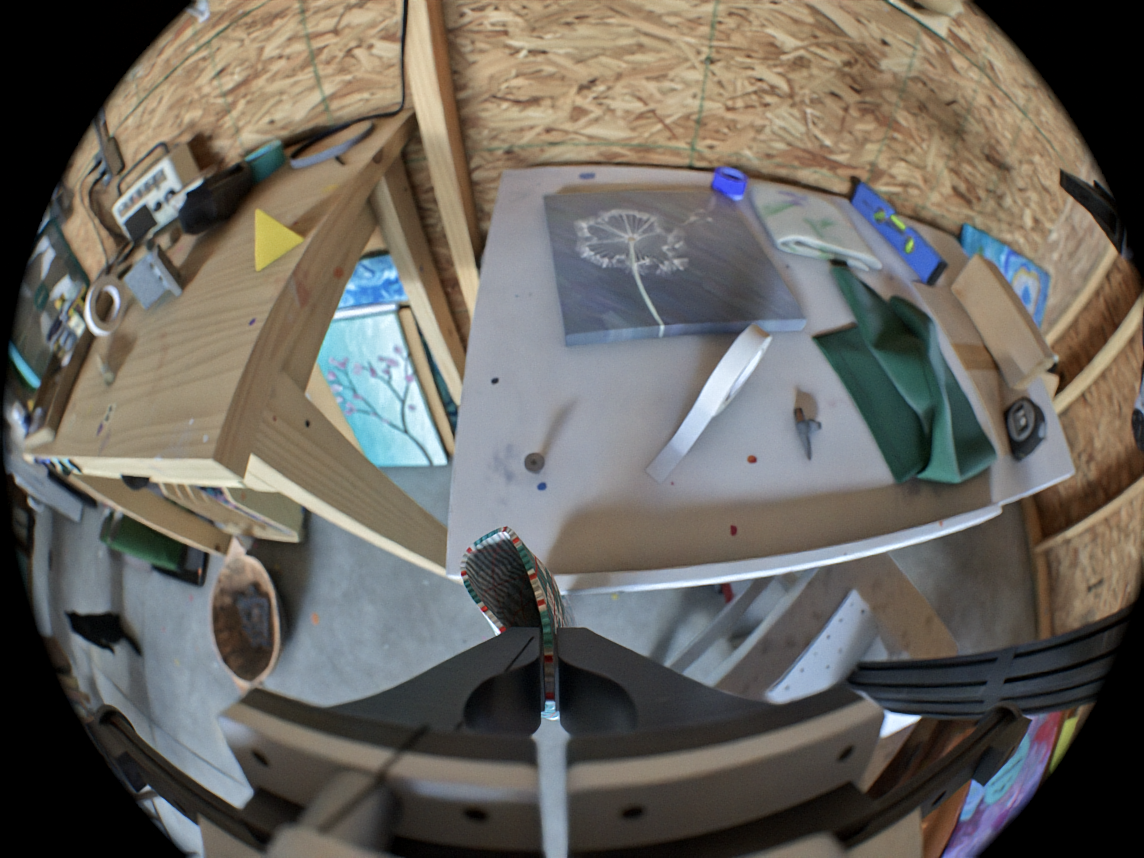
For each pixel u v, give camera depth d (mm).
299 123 420
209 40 169
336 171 350
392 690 59
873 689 379
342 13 266
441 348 826
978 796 193
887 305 406
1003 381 367
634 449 320
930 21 177
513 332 375
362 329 795
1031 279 597
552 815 697
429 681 65
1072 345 720
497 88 453
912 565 982
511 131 525
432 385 958
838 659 478
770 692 471
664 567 276
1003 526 1008
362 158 361
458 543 283
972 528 1021
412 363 892
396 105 447
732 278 393
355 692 828
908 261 467
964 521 264
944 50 224
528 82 449
